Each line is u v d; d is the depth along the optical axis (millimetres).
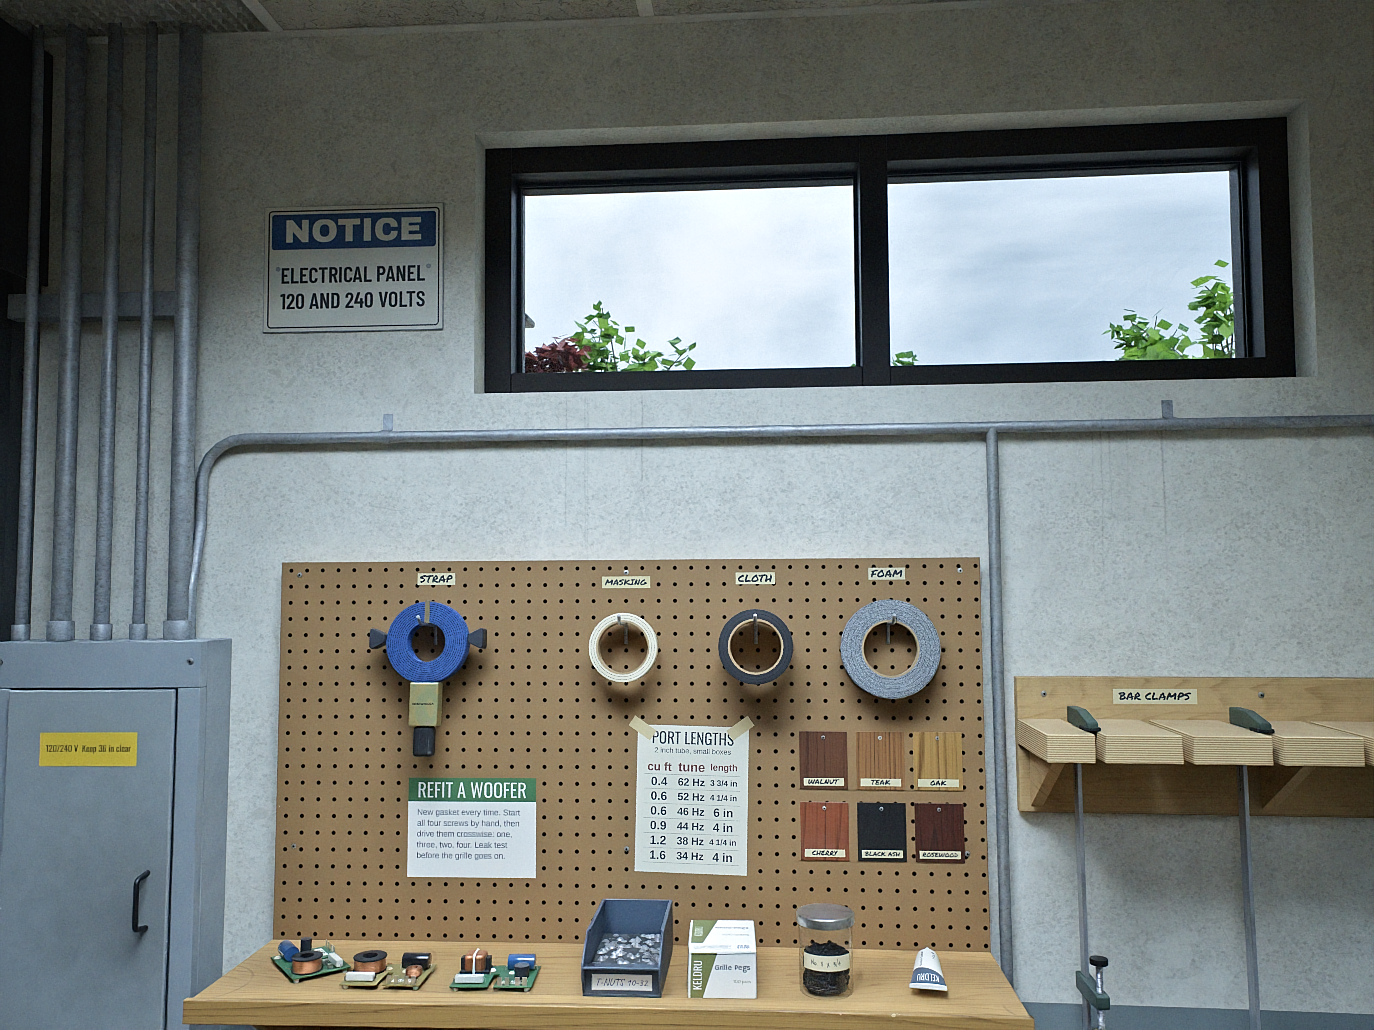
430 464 1752
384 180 1790
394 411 1763
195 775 1647
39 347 1812
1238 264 1825
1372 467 1645
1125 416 1676
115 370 1754
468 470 1747
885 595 1657
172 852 1662
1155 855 1631
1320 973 1603
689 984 1437
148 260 1755
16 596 1734
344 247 1784
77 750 1654
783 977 1509
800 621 1664
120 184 1777
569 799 1672
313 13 1747
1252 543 1650
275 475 1770
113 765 1649
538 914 1664
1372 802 1594
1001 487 1683
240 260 1799
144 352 1745
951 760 1633
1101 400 1680
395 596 1714
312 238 1789
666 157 1824
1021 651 1664
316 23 1778
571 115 1774
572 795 1673
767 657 1664
